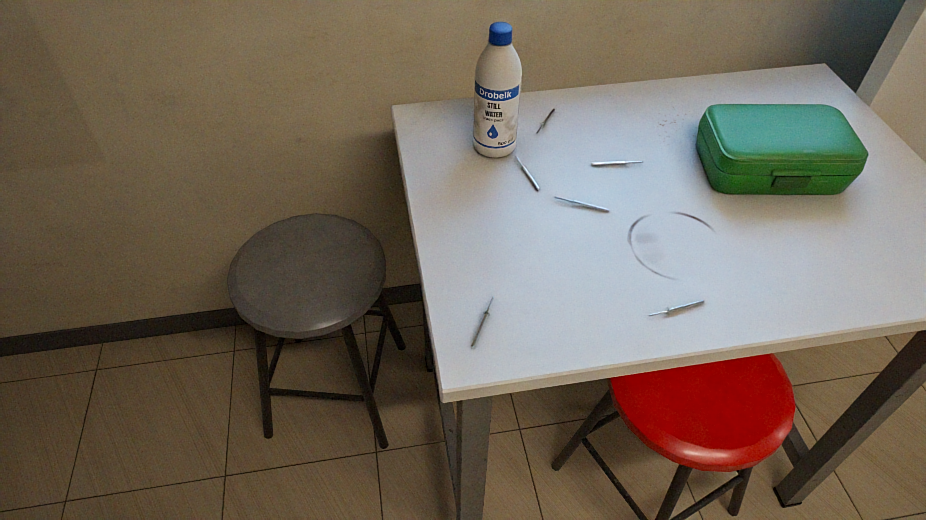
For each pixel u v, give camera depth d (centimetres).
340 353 163.6
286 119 126.4
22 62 109.4
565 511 137.2
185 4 106.9
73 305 154.3
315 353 163.5
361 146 134.3
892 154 100.7
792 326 78.5
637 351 76.0
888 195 94.3
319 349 164.4
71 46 108.8
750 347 77.0
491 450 146.3
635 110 108.2
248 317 115.5
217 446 146.7
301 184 139.0
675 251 86.8
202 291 158.3
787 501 135.7
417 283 170.0
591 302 80.9
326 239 126.6
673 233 89.0
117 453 145.5
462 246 87.2
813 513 137.1
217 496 139.0
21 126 118.0
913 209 92.4
